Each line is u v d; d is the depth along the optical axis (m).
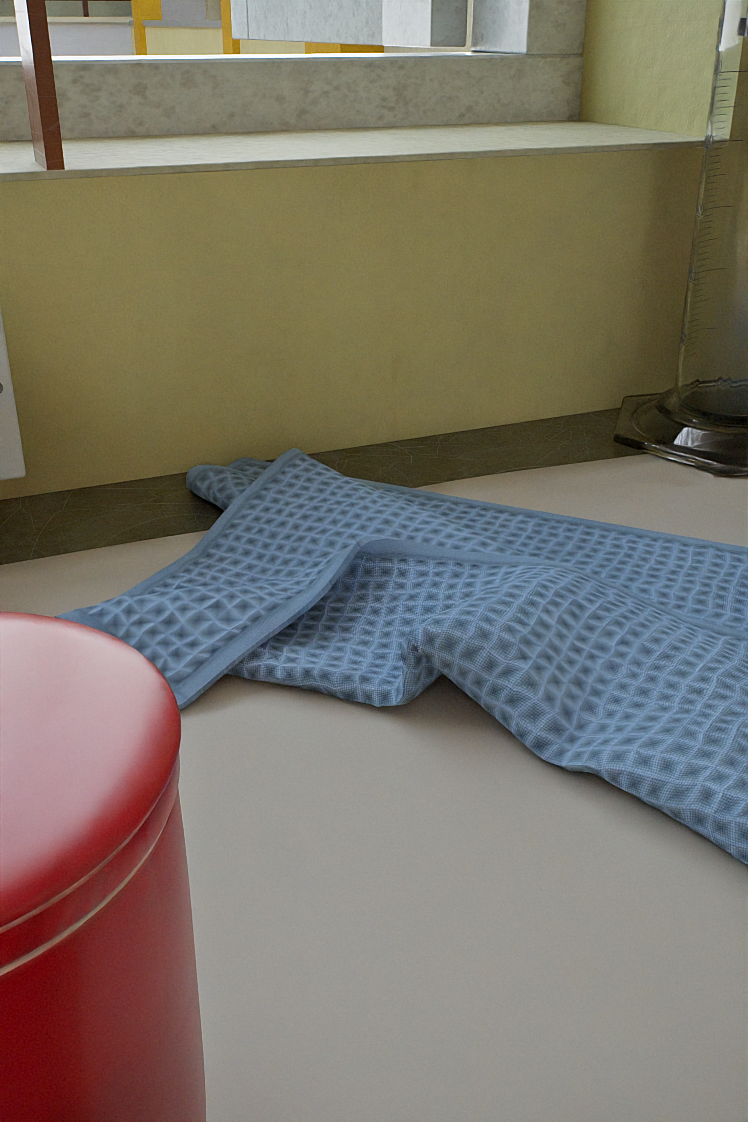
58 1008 0.144
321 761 0.348
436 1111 0.237
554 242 0.607
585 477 0.564
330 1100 0.239
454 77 0.699
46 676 0.174
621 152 0.600
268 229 0.540
